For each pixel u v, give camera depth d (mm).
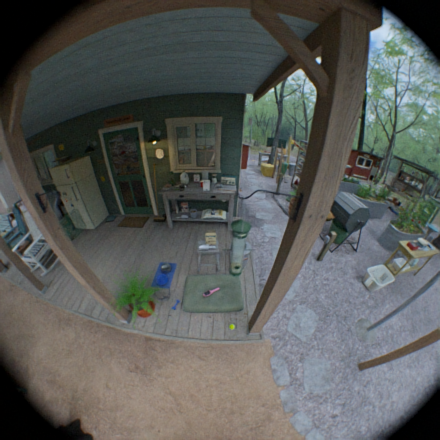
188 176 3020
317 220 585
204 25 445
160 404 867
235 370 1219
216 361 1293
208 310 1710
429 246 1598
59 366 831
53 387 617
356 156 5193
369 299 1781
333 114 350
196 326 1609
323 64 314
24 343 803
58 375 747
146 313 1595
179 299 1888
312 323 1613
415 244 1652
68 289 1683
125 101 2026
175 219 3071
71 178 2156
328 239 2193
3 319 846
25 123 1046
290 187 5424
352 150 5380
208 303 1781
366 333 1345
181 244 2766
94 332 1311
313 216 573
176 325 1594
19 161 397
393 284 1928
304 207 564
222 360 1304
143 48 586
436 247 2686
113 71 799
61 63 399
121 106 2104
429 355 782
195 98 2153
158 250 2603
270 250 2729
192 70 1108
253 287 2098
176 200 3223
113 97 1590
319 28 339
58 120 1787
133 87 1370
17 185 435
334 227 2788
